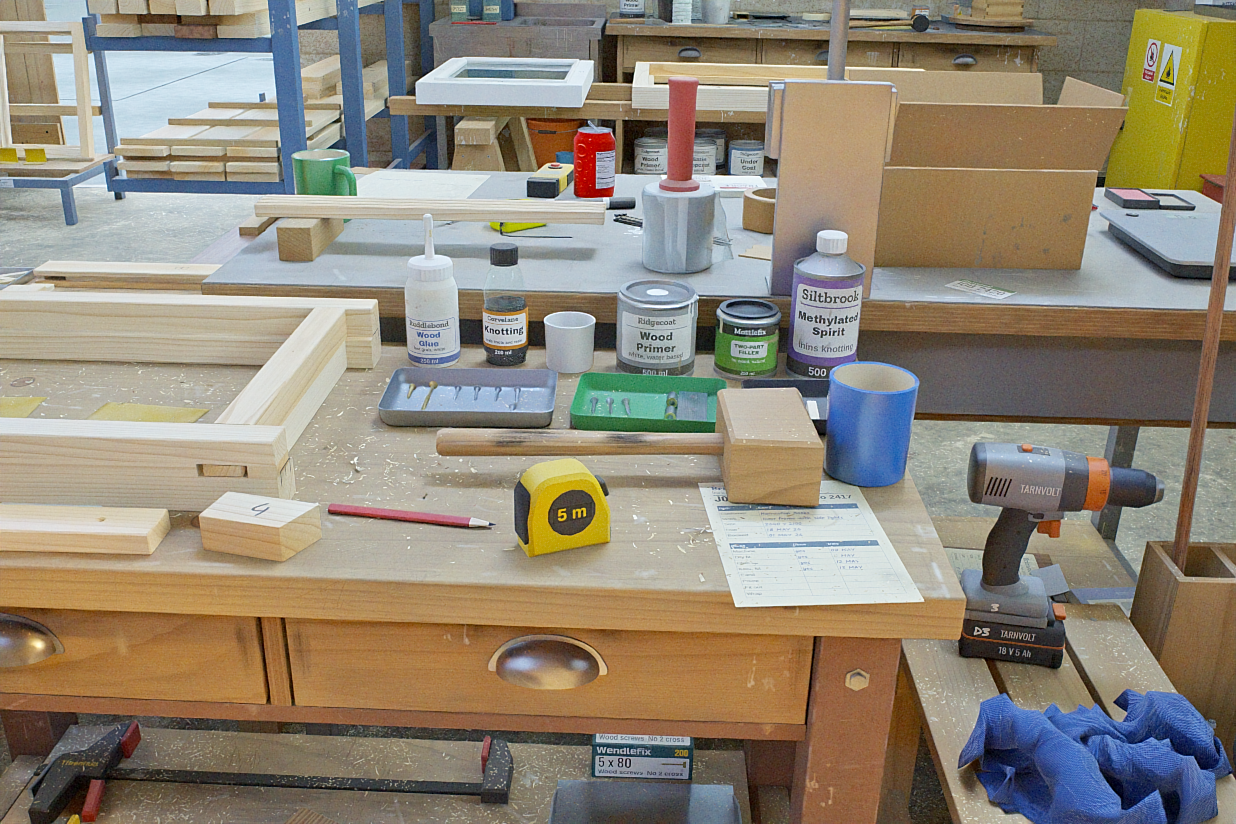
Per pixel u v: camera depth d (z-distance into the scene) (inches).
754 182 75.46
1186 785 42.05
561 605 35.78
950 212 58.00
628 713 40.05
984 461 49.19
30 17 216.15
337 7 149.17
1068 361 57.23
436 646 39.20
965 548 82.18
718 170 205.48
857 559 37.23
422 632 38.99
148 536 36.44
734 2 204.14
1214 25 151.33
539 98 121.78
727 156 212.80
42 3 215.11
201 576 35.81
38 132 223.78
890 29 182.15
